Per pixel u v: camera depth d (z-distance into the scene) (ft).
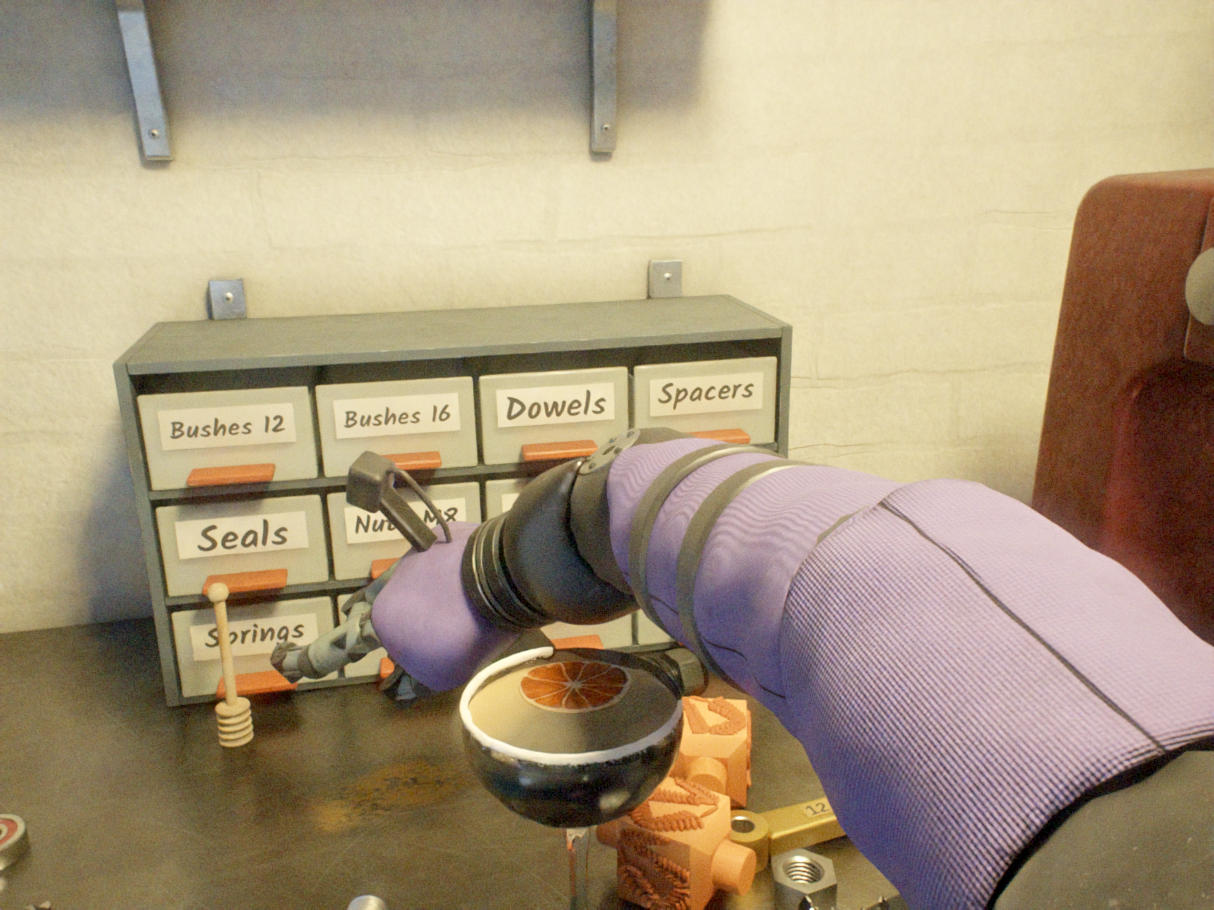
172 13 2.590
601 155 2.849
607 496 1.455
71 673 2.709
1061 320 2.439
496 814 2.108
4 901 1.950
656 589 1.212
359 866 1.981
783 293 3.048
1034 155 3.059
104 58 2.594
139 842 2.077
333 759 2.304
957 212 3.068
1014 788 0.626
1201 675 0.646
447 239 2.842
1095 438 2.357
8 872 2.021
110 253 2.716
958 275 3.125
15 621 2.946
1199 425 2.311
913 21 2.893
